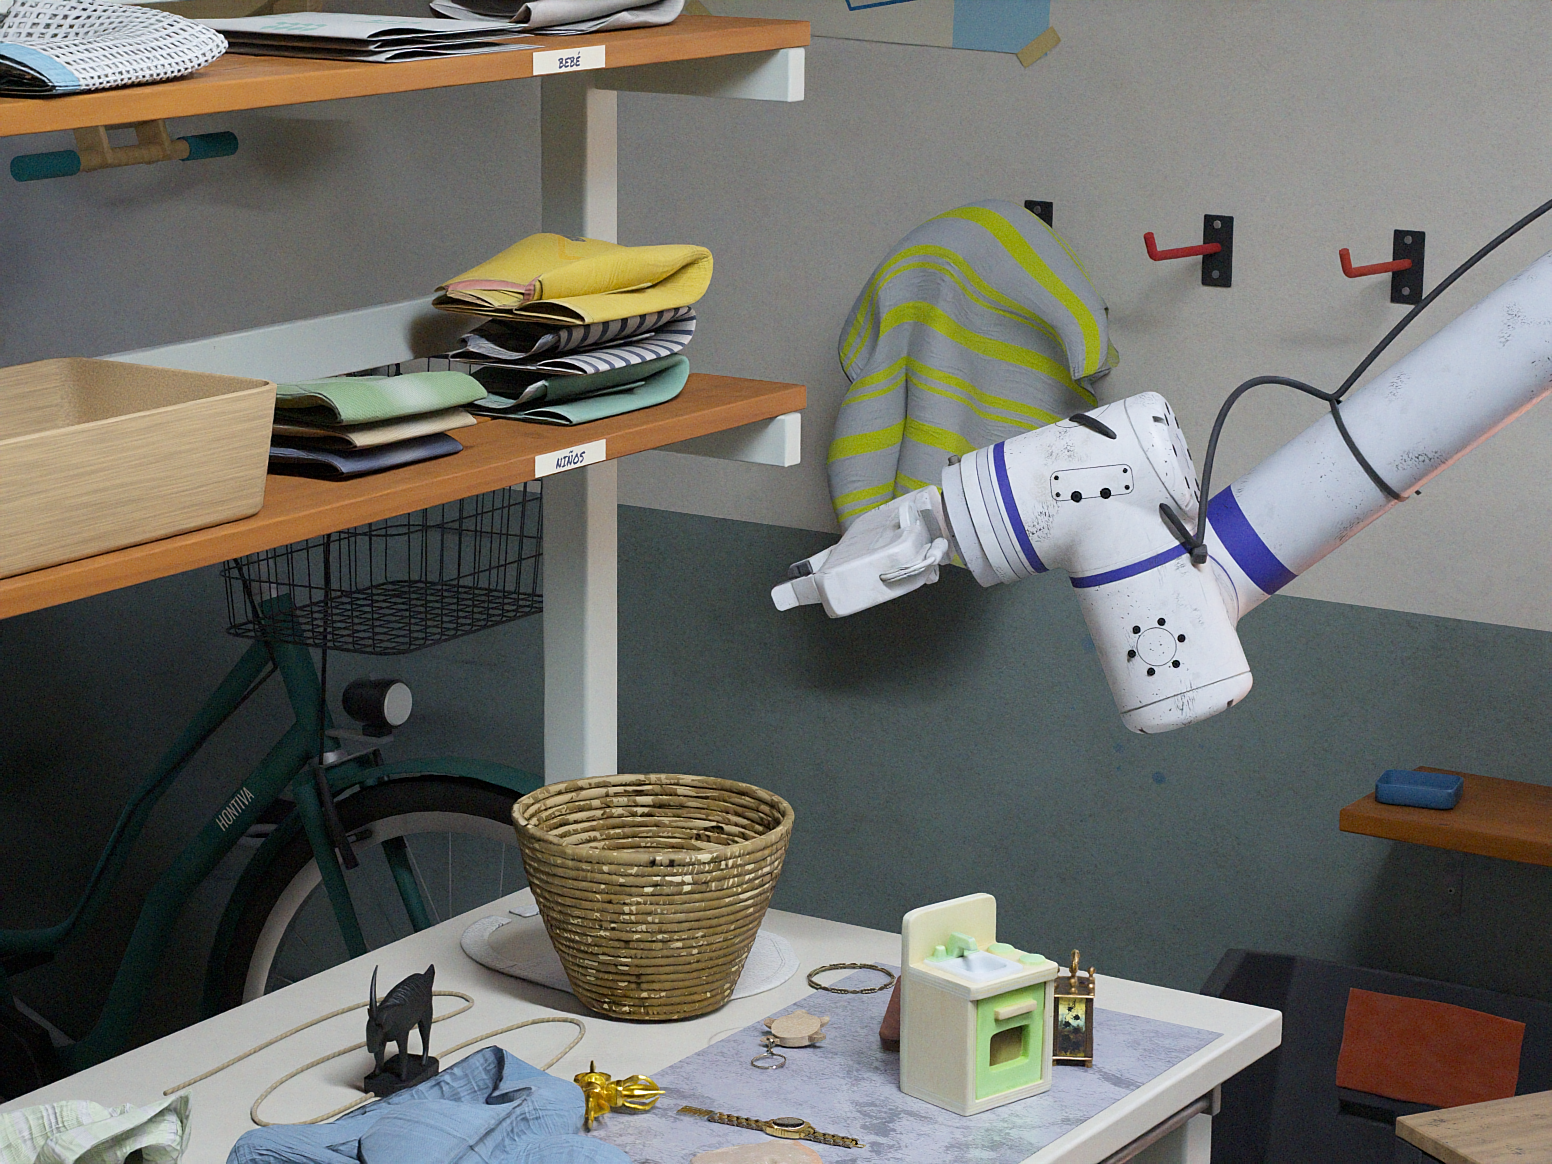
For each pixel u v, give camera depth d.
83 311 4.528
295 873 3.977
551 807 2.841
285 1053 2.699
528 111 4.123
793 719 4.077
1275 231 3.669
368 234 4.273
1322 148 3.627
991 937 2.652
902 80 3.863
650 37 2.700
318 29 2.477
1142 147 3.730
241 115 4.342
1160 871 3.865
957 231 3.655
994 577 2.745
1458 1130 3.029
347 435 2.523
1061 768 3.907
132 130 4.435
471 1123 2.253
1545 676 3.600
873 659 4.008
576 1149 2.255
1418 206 3.585
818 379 3.983
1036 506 2.705
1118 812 3.879
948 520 2.741
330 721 3.934
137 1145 2.370
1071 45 3.752
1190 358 3.743
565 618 3.040
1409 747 3.690
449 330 2.879
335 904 3.887
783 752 4.092
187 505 2.352
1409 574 3.657
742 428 2.928
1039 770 3.921
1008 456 2.724
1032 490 2.706
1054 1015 2.674
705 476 4.083
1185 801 3.835
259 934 4.020
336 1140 2.390
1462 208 3.562
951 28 3.819
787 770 4.093
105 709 4.624
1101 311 3.649
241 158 4.353
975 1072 2.578
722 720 4.128
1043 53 3.768
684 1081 2.645
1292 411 3.693
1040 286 3.653
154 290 4.461
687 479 4.096
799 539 4.031
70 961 4.734
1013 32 3.782
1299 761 3.757
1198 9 3.671
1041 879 3.944
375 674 3.882
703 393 2.893
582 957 2.752
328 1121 2.567
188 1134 2.400
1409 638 3.669
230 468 2.380
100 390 2.492
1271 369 3.698
